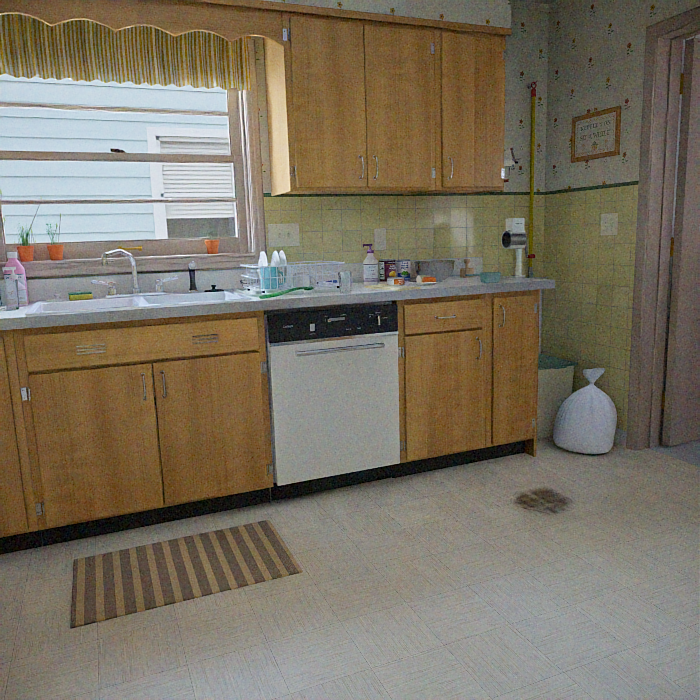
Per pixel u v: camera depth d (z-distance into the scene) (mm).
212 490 2573
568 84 3471
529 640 1786
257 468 2634
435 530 2466
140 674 1699
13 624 1944
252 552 2327
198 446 2523
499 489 2838
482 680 1633
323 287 3012
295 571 2185
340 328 2670
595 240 3395
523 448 3290
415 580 2114
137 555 2334
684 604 1932
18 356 2242
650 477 2918
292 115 2767
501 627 1848
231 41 2636
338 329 2667
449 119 3042
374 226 3344
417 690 1604
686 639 1769
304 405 2664
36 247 2802
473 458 3175
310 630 1864
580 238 3497
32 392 2259
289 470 2682
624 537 2361
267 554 2309
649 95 2977
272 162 3030
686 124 3016
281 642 1813
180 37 2755
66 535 2470
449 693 1590
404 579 2122
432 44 2969
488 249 3641
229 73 2841
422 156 3017
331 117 2816
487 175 3171
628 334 3247
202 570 2212
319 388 2678
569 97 3473
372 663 1711
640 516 2528
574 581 2077
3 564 2314
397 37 2878
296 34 2701
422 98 2971
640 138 3062
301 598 2031
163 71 2769
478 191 3410
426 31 2928
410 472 3043
